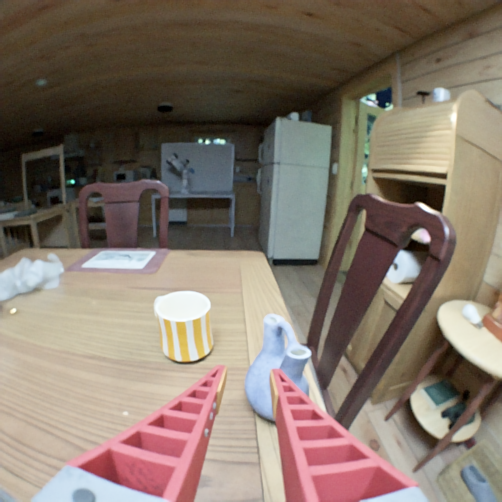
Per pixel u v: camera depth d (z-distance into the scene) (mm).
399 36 901
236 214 4700
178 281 622
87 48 1139
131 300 512
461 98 480
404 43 958
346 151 2249
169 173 4180
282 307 519
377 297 1040
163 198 937
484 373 676
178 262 753
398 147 874
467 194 617
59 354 315
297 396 75
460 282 756
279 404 71
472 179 597
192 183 4299
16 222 1985
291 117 2309
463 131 526
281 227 2636
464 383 788
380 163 1028
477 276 762
